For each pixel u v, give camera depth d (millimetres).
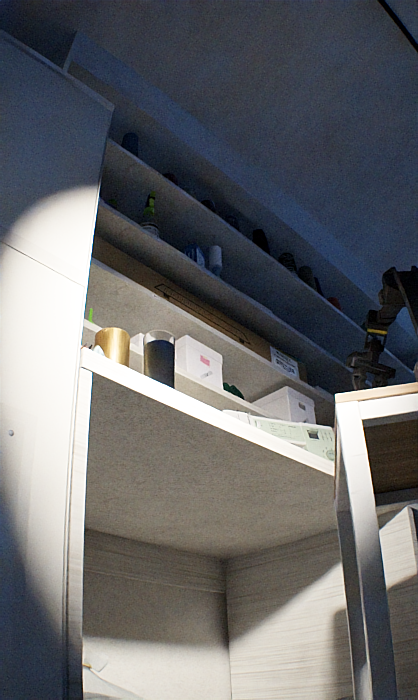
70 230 969
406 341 3737
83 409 827
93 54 2102
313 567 1677
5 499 665
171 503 1392
